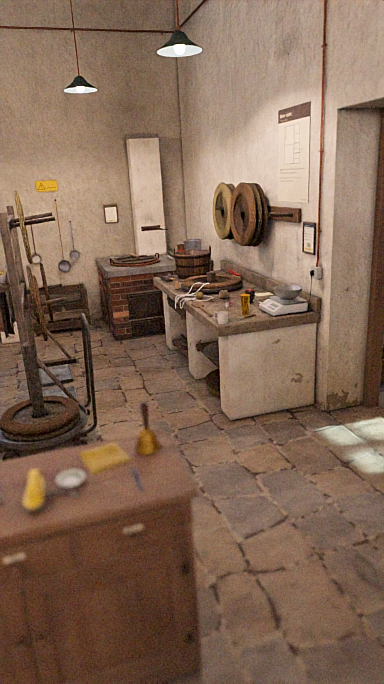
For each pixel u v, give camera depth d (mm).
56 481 1687
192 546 1727
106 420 3993
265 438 3592
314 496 2928
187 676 1914
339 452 3363
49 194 6251
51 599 1620
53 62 5844
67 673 1727
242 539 2619
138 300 5868
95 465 1793
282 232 4207
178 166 6631
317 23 3310
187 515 1682
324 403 3944
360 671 1896
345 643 2011
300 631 2075
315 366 3995
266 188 4377
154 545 1673
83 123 6132
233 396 3812
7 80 5758
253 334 3707
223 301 4247
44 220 3905
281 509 2835
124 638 1754
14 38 5660
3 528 1502
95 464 1800
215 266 5970
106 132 6240
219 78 5033
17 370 5190
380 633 2047
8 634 1604
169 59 6214
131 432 3786
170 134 6481
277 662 1950
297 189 3856
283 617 2144
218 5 4798
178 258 5167
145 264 5927
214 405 4148
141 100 6256
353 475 3104
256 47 4181
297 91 3667
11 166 6030
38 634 1635
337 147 3315
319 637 2044
